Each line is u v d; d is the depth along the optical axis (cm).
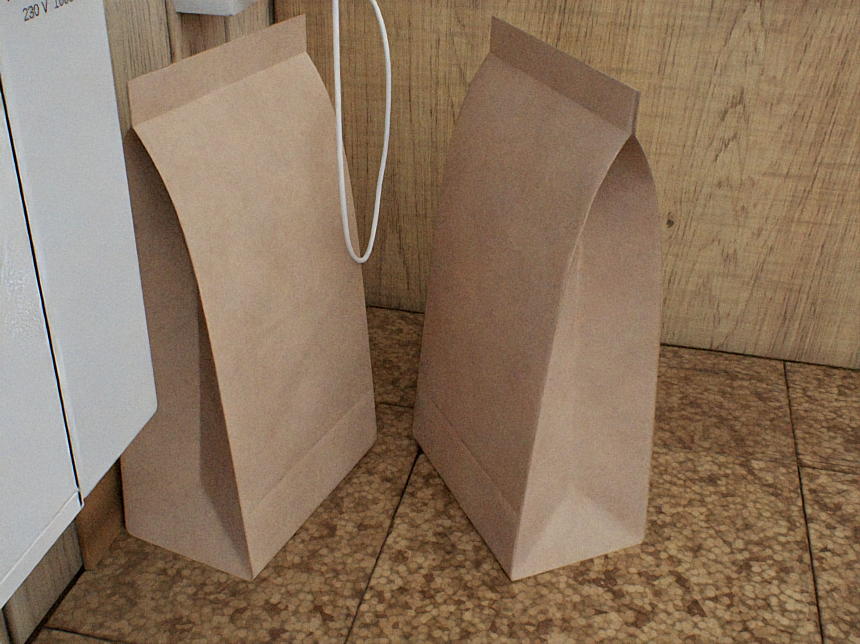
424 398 80.7
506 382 67.1
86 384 49.2
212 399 65.8
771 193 88.6
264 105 65.0
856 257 89.7
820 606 69.1
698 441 85.0
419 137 93.5
